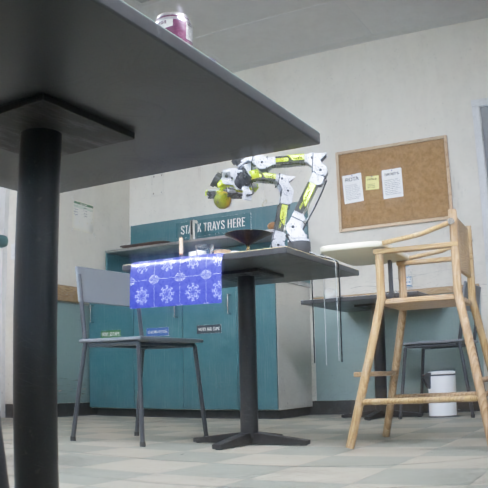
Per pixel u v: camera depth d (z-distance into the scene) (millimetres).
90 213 5883
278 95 5785
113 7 878
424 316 4971
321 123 5567
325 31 5298
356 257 2915
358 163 5356
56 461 1177
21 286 1197
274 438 2972
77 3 849
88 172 1577
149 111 1226
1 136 1275
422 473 1942
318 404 5261
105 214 6056
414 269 5061
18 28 903
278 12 4999
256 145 1425
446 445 2652
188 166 1556
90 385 5582
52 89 1111
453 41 5134
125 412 5473
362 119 5406
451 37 5145
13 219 5316
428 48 5222
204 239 5495
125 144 1396
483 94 4978
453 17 5046
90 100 1165
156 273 2920
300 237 3000
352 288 5266
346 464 2239
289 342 5045
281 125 1313
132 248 5813
